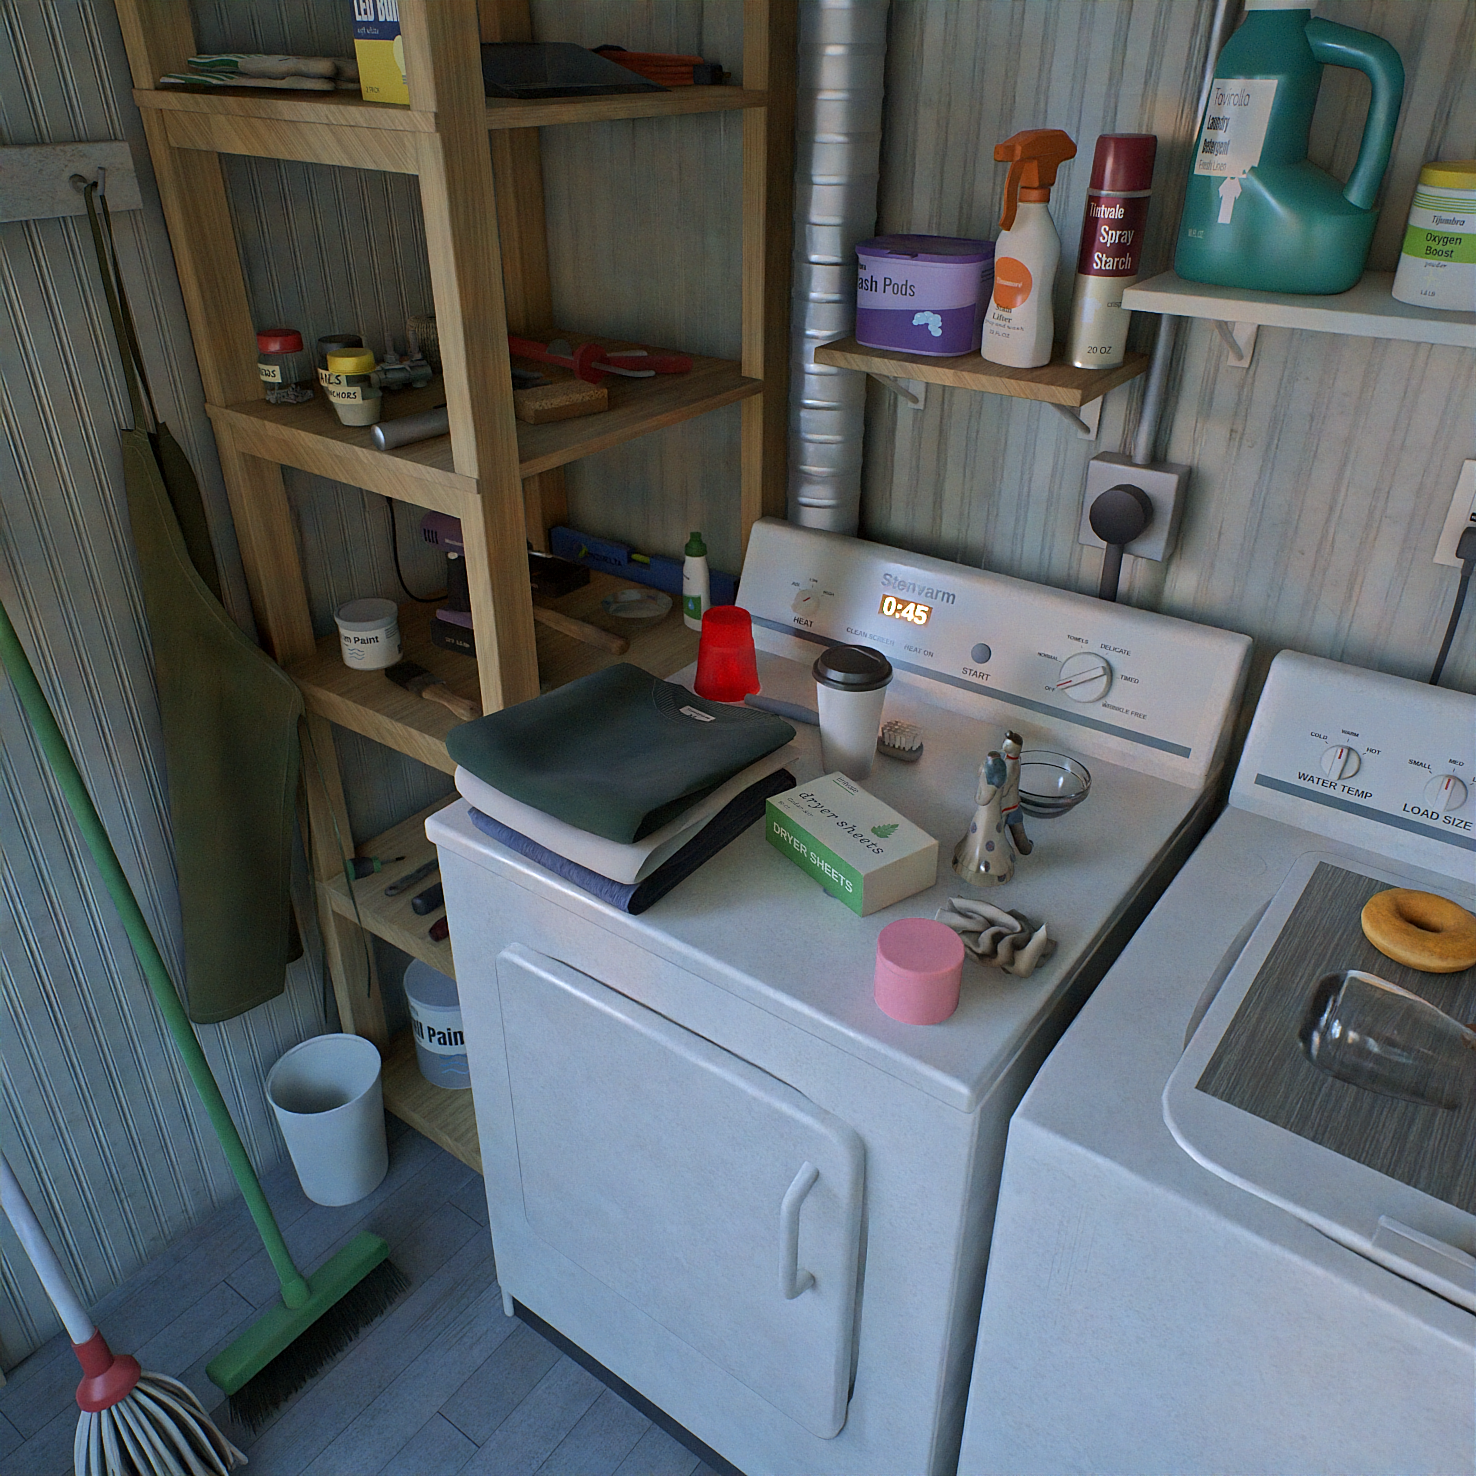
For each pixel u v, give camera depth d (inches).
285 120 50.52
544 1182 60.12
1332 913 48.00
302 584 68.21
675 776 49.44
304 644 69.53
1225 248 46.91
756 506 70.63
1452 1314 33.62
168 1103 73.92
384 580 75.06
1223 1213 36.28
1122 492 57.06
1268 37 43.99
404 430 55.35
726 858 51.43
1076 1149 38.45
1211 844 52.44
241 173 60.50
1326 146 49.55
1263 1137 38.43
